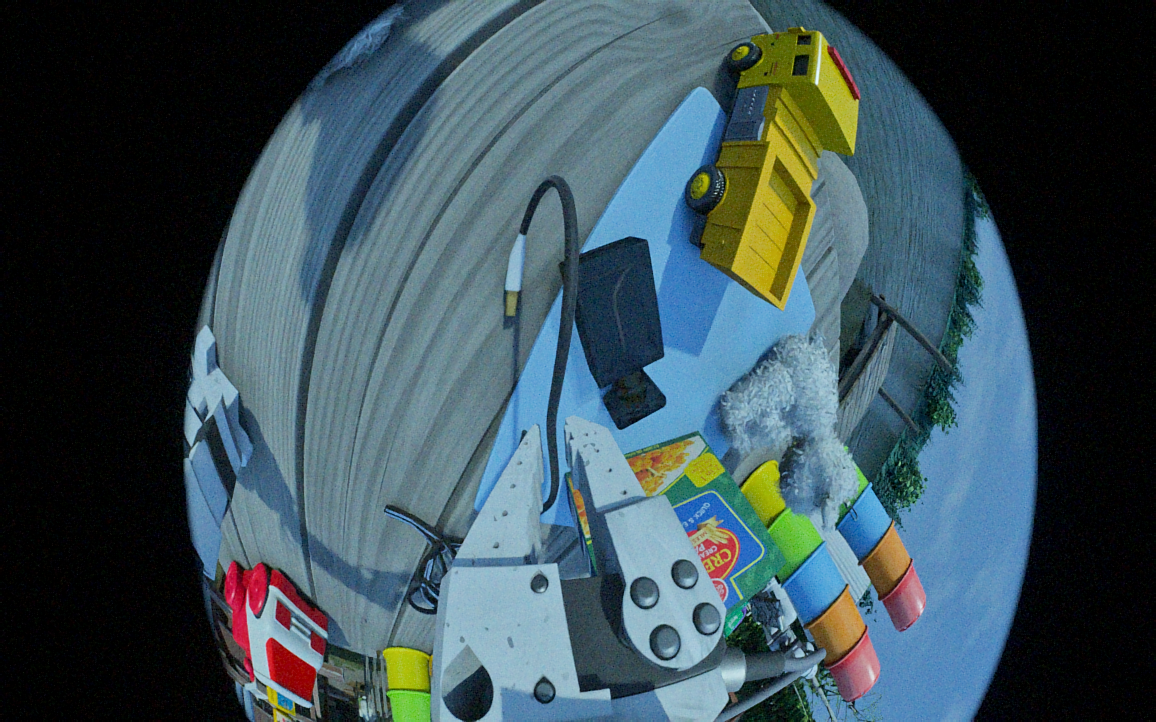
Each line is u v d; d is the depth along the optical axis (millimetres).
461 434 163
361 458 134
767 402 201
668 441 235
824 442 188
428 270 101
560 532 267
